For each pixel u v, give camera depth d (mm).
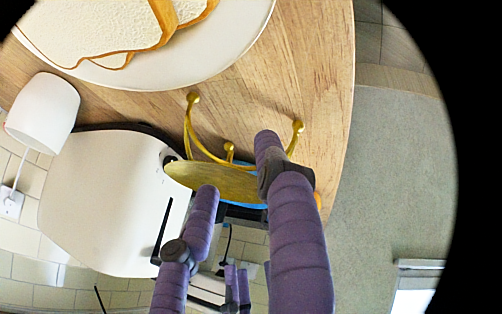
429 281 541
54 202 278
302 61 121
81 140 294
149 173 258
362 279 610
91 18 78
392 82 748
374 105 786
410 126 669
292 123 182
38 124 172
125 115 259
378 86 785
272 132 106
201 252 97
